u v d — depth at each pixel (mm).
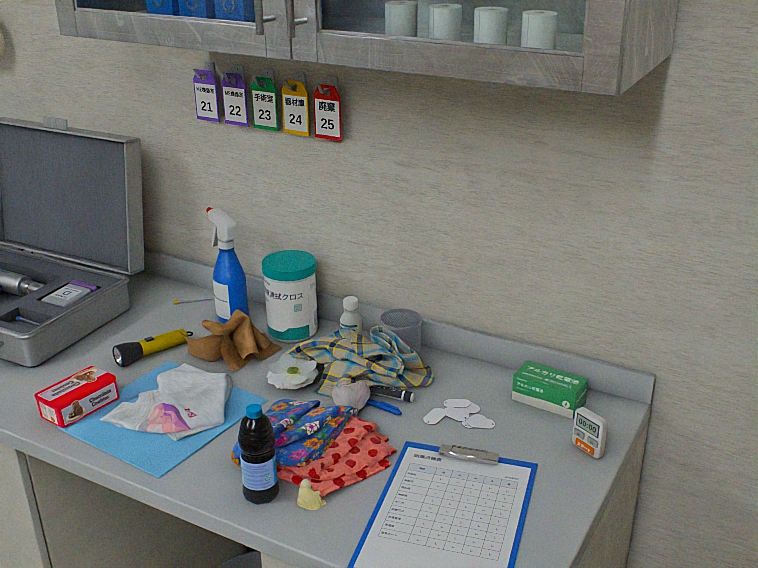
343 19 1571
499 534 1305
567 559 1263
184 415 1550
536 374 1613
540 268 1636
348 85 1684
